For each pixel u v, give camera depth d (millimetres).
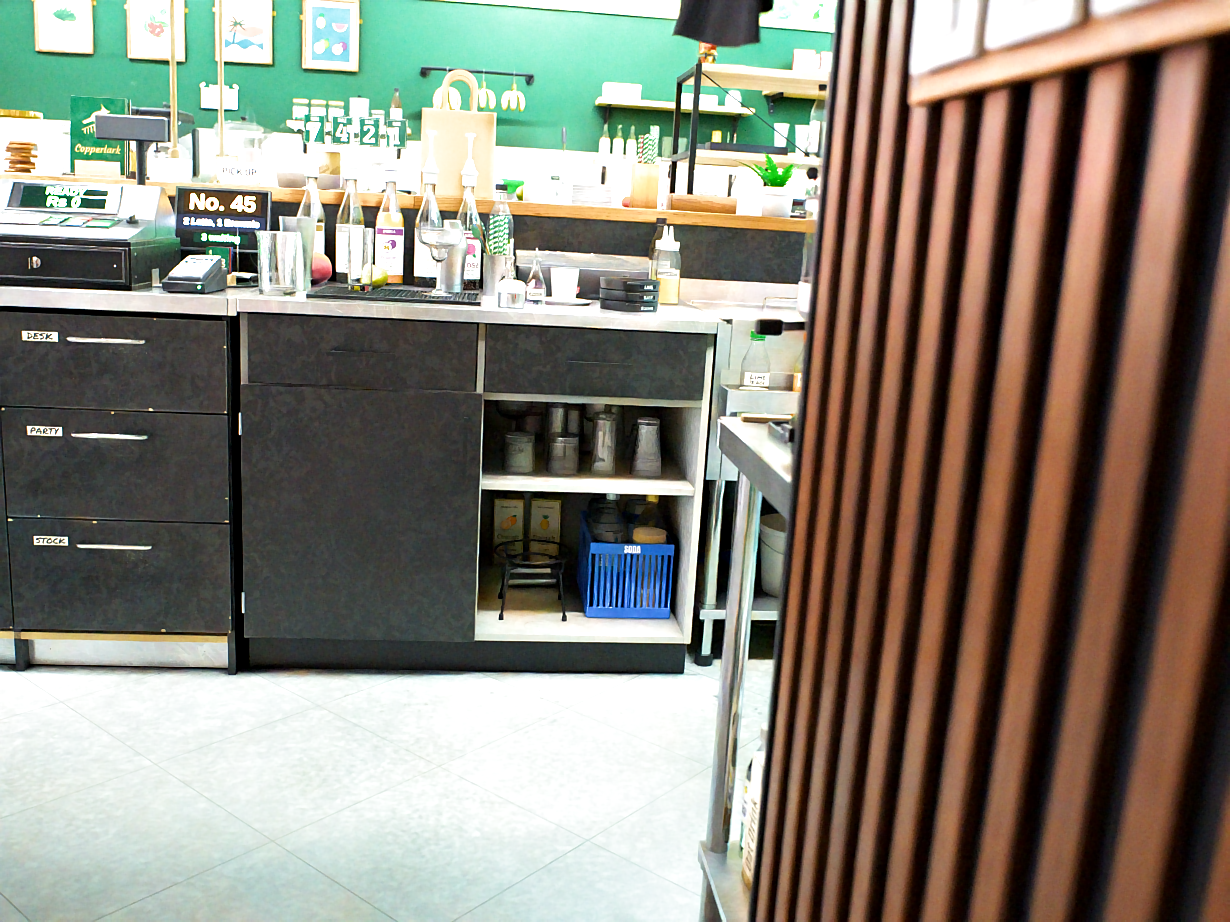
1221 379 401
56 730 2325
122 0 6220
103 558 2541
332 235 3110
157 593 2573
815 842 859
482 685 2689
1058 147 530
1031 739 537
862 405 788
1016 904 558
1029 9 511
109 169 3059
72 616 2563
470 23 6451
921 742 663
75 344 2429
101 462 2492
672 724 2541
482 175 3176
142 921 1729
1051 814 510
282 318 2465
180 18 6266
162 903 1778
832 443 853
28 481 2484
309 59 6391
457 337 2517
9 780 2115
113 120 2700
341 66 6418
